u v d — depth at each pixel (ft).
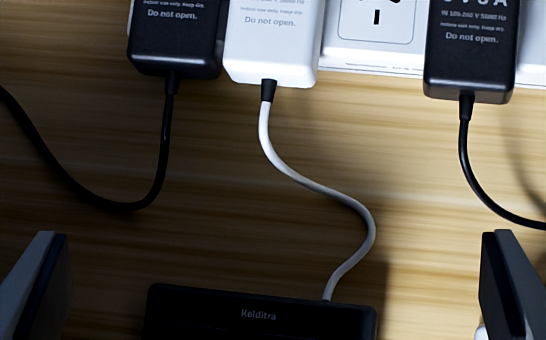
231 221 1.997
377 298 1.943
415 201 1.965
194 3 1.841
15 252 2.033
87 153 2.049
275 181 2.000
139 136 2.043
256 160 2.010
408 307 1.934
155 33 1.839
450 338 1.917
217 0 1.843
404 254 1.951
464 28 1.781
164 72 1.888
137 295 1.993
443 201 1.959
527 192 1.944
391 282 1.945
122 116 2.054
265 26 1.820
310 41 1.810
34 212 2.042
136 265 2.003
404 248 1.953
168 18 1.841
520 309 0.550
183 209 2.010
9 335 0.537
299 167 1.999
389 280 1.946
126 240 2.013
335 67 1.979
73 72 2.080
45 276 0.594
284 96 2.025
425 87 1.807
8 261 2.032
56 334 0.608
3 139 2.073
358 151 1.992
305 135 2.008
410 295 1.937
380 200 1.972
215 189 2.010
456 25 1.783
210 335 1.815
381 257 1.955
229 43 1.824
